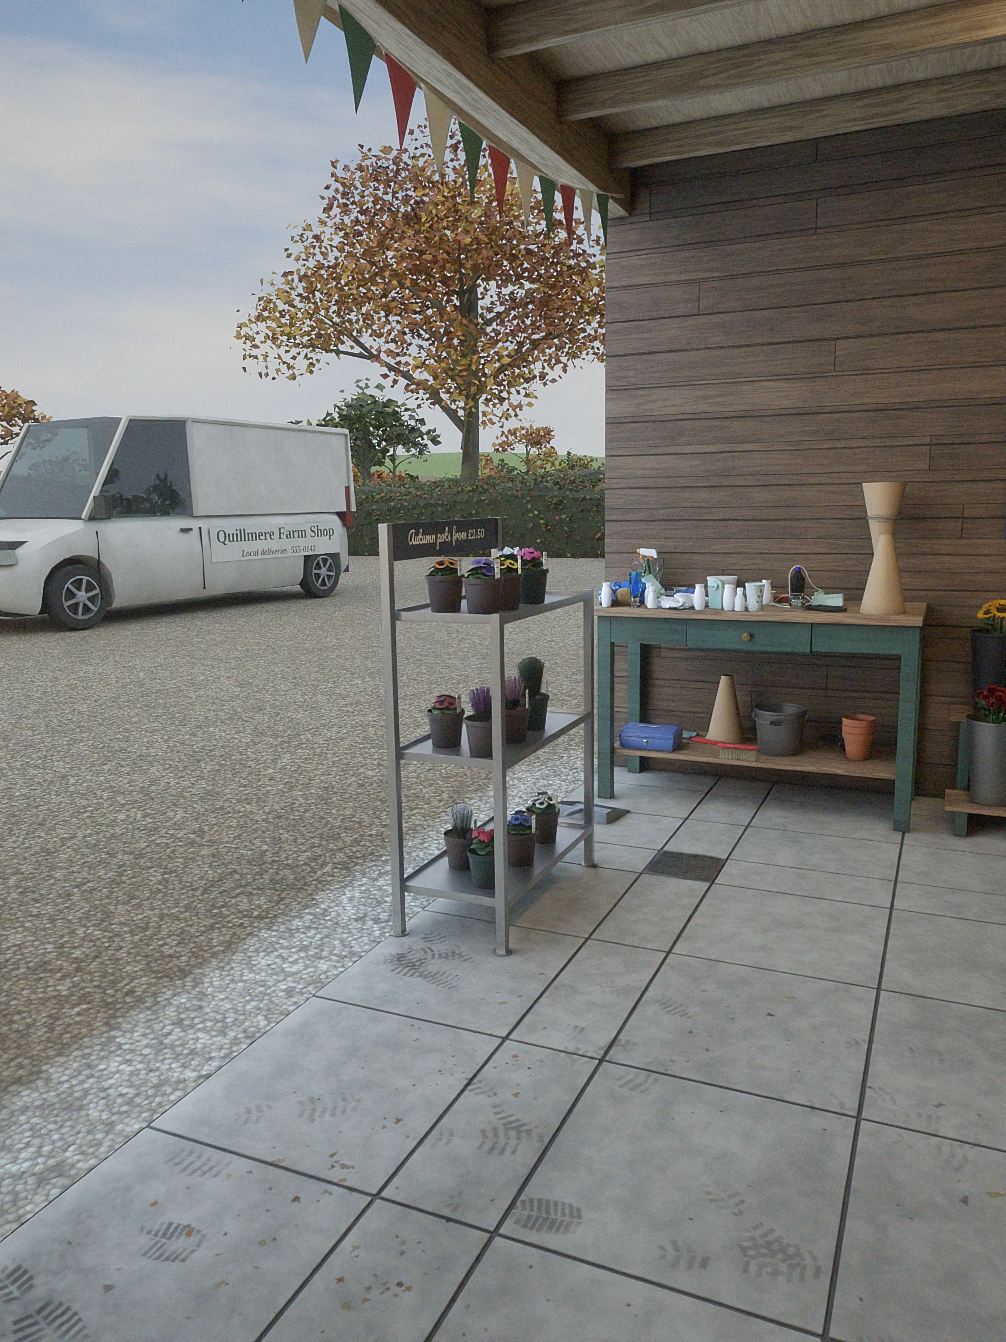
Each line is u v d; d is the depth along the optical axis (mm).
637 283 4535
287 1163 2032
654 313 4526
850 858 3661
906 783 3899
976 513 4123
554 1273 1734
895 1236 1809
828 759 4179
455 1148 2069
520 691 3122
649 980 2770
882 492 4003
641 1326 1622
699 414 4514
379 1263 1764
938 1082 2274
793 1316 1639
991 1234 1812
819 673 4479
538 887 3437
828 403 4287
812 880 3459
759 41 3342
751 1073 2317
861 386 4224
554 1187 1948
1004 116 3877
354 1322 1640
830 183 4152
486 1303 1673
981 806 3850
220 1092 2280
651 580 4467
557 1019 2569
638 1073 2325
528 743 3131
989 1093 2231
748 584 4021
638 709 4774
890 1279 1712
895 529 4258
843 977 2768
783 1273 1728
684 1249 1785
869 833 3924
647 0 2901
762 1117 2155
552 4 3012
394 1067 2366
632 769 4835
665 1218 1861
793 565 4451
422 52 2826
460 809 3231
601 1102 2217
